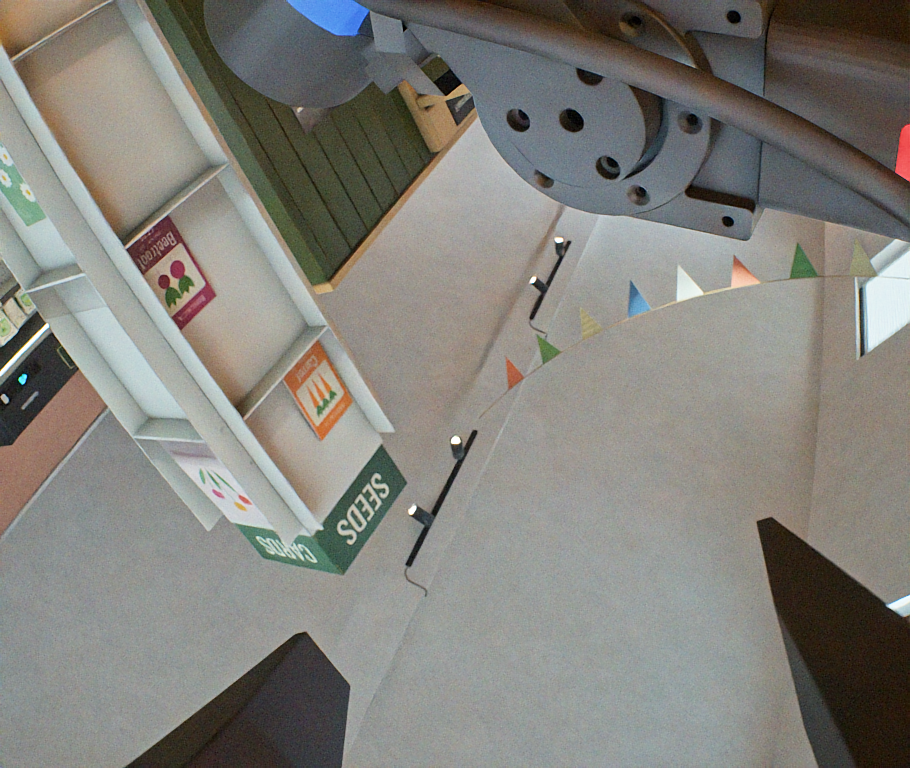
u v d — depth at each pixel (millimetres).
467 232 6297
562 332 5693
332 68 222
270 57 218
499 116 187
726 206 184
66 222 805
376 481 1175
